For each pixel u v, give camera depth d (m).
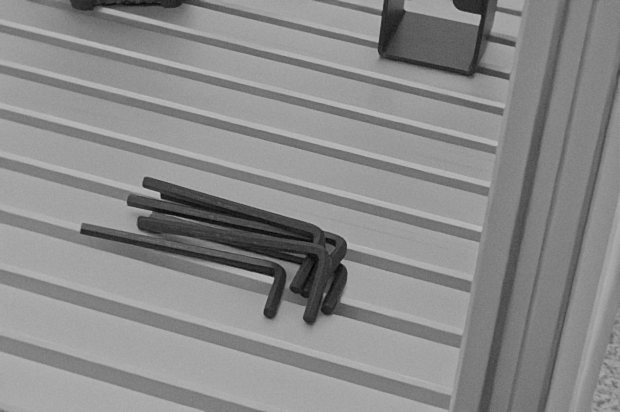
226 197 0.605
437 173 0.637
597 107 0.308
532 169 0.320
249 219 0.578
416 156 0.644
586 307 0.330
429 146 0.652
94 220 0.583
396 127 0.671
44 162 0.613
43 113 0.643
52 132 0.632
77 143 0.627
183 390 0.512
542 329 0.336
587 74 0.306
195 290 0.553
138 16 0.724
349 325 0.545
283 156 0.634
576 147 0.314
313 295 0.545
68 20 0.713
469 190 0.636
